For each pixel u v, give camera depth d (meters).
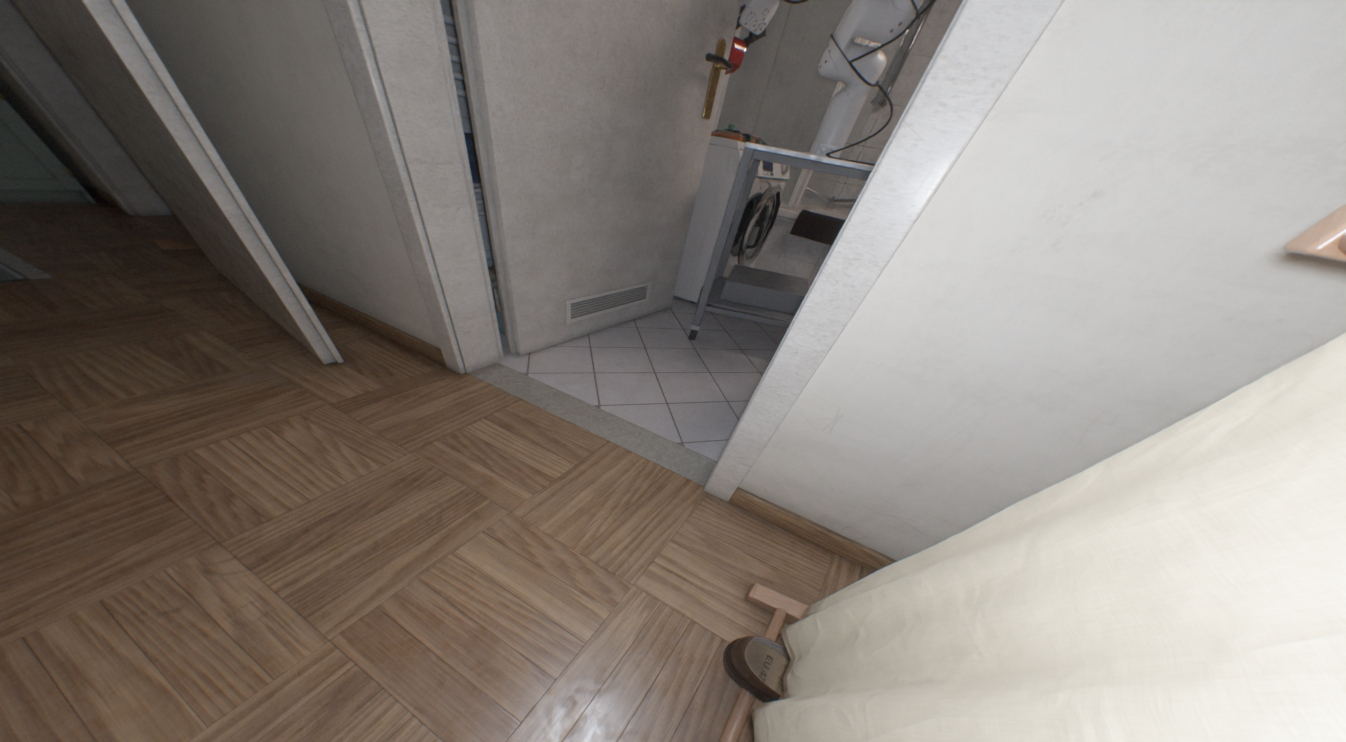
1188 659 0.121
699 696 0.552
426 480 0.786
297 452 0.792
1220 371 0.365
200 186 0.732
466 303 0.982
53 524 0.604
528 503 0.779
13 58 1.322
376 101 0.634
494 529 0.719
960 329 0.447
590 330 1.444
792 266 2.316
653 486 0.872
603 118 0.954
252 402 0.888
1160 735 0.112
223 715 0.459
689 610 0.652
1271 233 0.303
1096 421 0.439
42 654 0.478
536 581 0.651
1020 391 0.457
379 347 1.159
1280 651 0.105
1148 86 0.289
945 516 0.622
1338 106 0.259
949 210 0.387
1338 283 0.303
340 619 0.560
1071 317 0.393
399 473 0.789
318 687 0.494
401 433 0.882
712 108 1.227
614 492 0.839
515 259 1.005
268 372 0.984
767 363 1.499
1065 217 0.351
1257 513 0.127
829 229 2.056
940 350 0.472
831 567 0.769
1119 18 0.277
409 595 0.601
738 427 0.701
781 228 2.214
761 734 0.337
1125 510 0.166
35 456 0.693
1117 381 0.407
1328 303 0.311
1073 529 0.183
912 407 0.534
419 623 0.571
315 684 0.496
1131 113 0.300
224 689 0.478
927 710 0.187
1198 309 0.347
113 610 0.526
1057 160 0.333
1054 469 0.494
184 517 0.645
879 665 0.264
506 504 0.769
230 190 0.718
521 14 0.701
